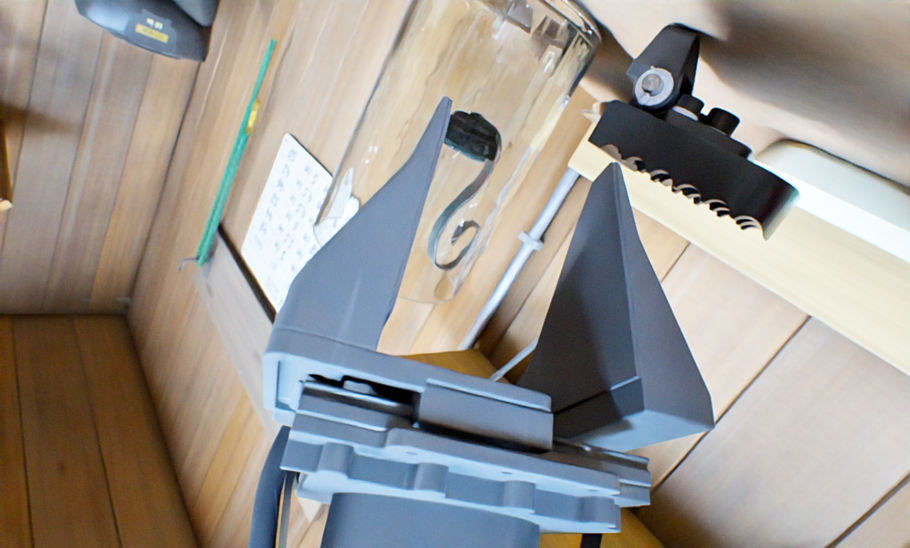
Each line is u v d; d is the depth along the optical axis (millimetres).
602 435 129
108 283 1896
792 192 170
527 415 99
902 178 237
